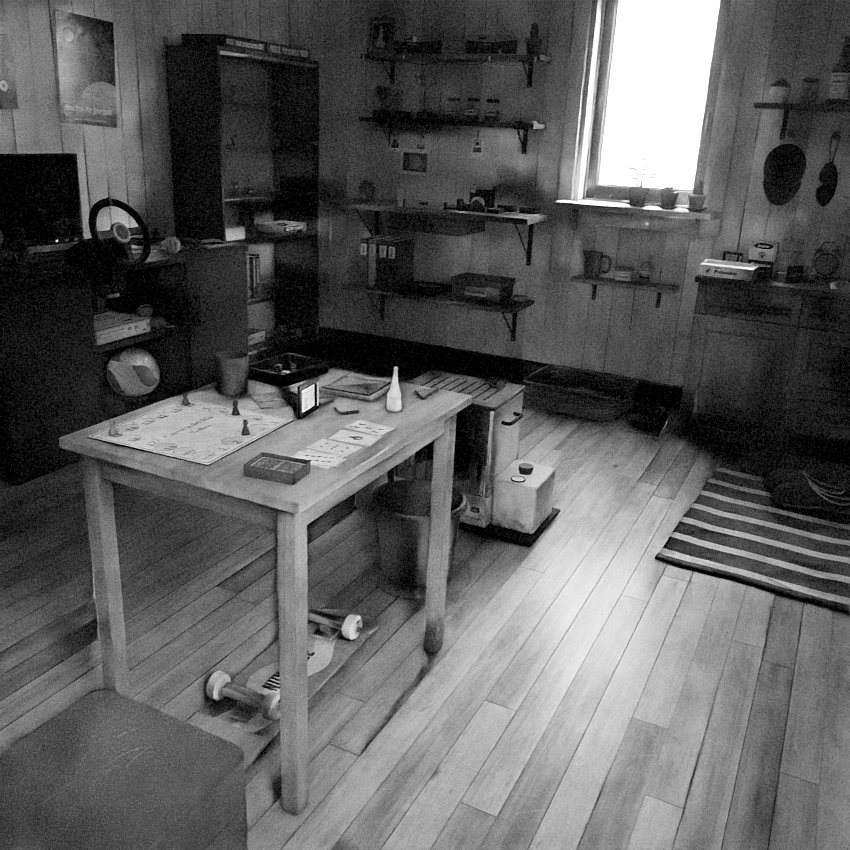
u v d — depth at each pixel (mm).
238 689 1819
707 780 1753
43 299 2889
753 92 3637
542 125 4038
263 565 2518
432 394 1938
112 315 3443
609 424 3884
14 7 3123
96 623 2196
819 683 2085
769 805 1694
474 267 4454
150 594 2340
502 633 2232
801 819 1663
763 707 1987
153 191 3904
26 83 3224
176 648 2108
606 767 1776
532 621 2294
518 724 1893
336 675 2033
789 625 2330
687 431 3788
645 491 3168
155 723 1490
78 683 1962
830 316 3353
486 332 4527
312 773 1723
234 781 1406
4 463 2934
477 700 1966
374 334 4853
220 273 3684
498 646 2175
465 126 4263
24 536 2625
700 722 1927
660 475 3324
